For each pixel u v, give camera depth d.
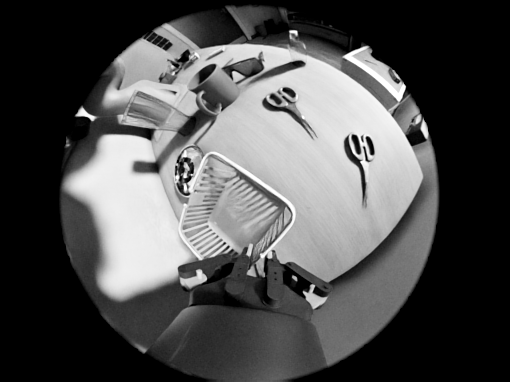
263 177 0.204
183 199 0.298
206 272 0.083
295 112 0.162
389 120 0.072
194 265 0.081
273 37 0.677
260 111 0.193
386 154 0.097
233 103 0.215
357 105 0.108
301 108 0.161
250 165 0.211
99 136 0.133
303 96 0.154
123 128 0.269
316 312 0.118
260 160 0.203
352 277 0.130
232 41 0.803
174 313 0.120
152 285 0.137
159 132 0.352
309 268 0.178
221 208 0.240
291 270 0.091
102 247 0.082
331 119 0.142
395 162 0.086
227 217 0.236
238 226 0.228
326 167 0.159
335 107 0.132
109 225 0.124
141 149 0.339
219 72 0.129
